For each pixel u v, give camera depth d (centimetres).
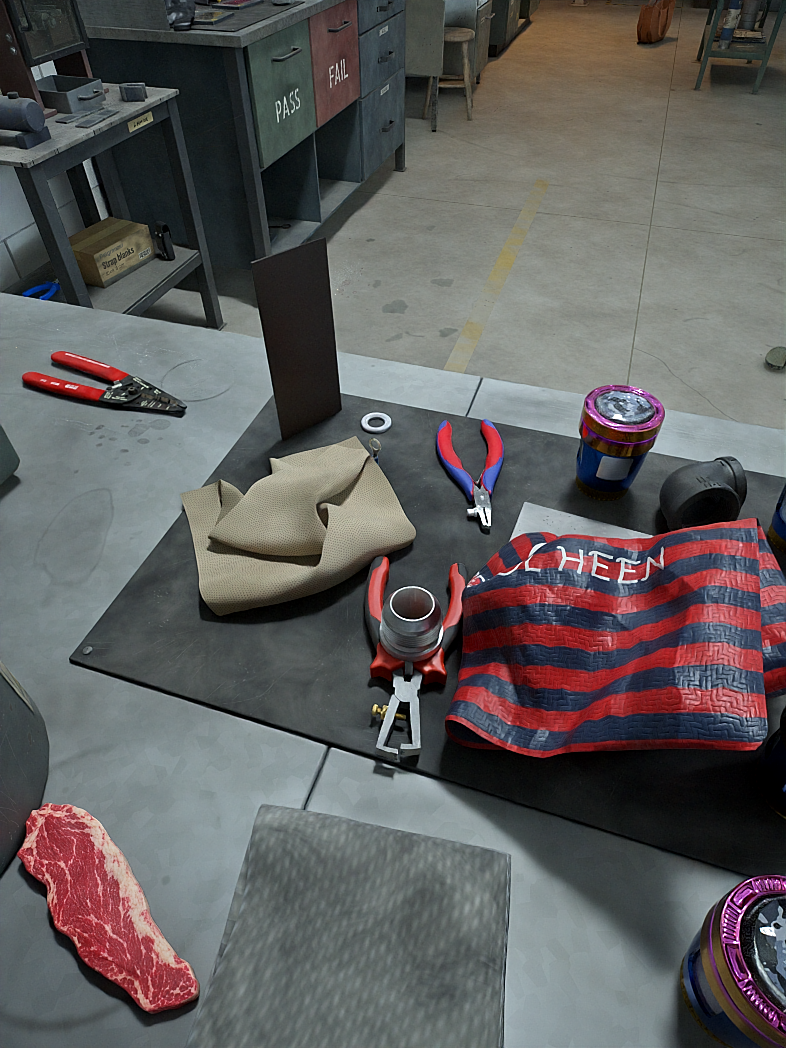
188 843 38.2
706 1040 31.8
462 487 57.7
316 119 256.3
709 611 32.9
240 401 68.1
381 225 318.8
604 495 56.5
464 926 33.3
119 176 245.1
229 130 220.2
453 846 36.9
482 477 57.9
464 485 57.3
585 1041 31.8
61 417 66.4
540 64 540.5
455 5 438.8
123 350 75.1
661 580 37.0
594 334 248.0
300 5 228.5
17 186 213.7
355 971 32.6
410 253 297.2
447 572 51.6
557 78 509.0
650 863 37.3
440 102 465.4
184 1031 32.2
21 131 161.3
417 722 41.4
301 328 57.4
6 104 156.6
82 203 231.2
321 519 52.3
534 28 641.3
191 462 61.5
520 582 40.0
